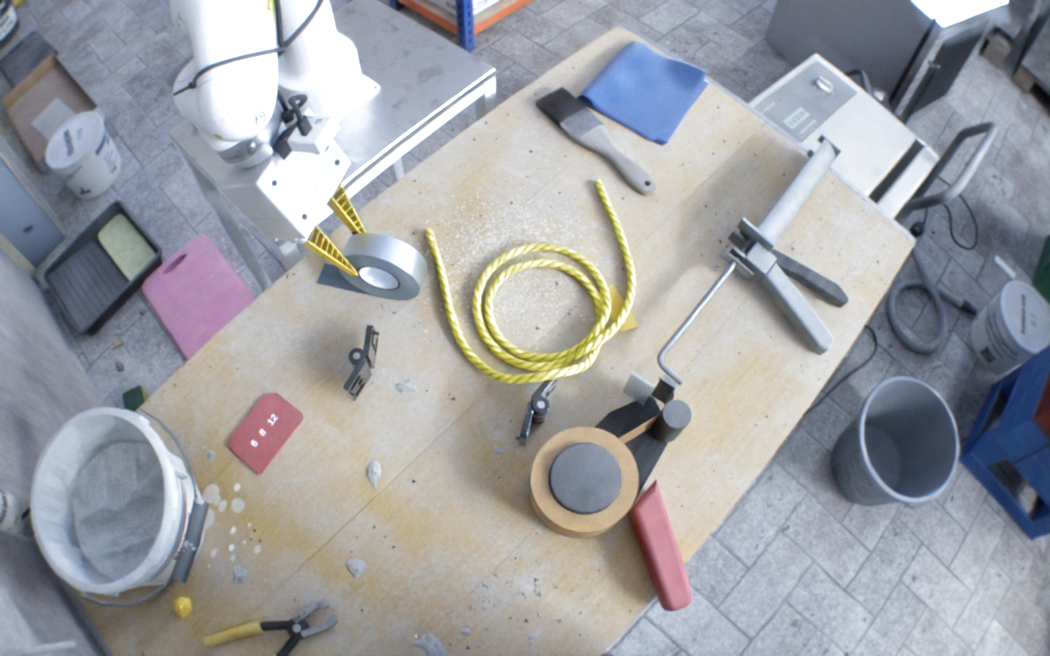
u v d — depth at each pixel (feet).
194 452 2.497
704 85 3.281
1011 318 4.998
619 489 2.265
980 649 4.416
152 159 6.376
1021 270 5.980
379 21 3.330
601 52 3.366
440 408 2.588
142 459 2.281
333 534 2.389
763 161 3.092
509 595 2.313
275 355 2.666
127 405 5.181
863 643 4.540
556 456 2.310
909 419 4.942
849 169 4.003
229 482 2.454
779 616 4.670
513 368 2.655
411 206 2.951
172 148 6.426
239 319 2.729
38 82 7.057
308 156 2.156
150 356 5.478
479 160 3.054
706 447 2.533
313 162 2.180
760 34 7.204
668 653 4.584
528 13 7.199
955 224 6.177
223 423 2.548
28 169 6.419
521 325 2.728
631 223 2.926
